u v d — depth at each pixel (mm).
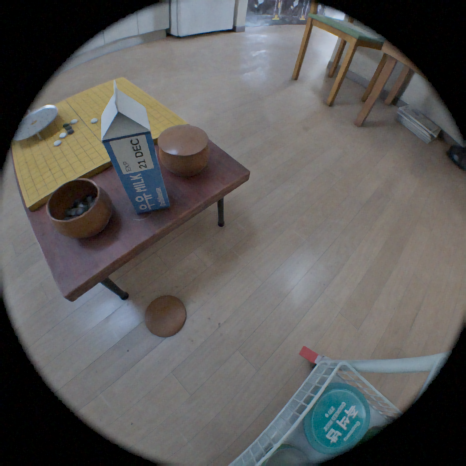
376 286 674
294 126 1084
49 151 482
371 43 963
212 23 1683
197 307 587
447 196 970
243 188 827
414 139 1211
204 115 1051
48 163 461
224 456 415
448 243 808
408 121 1258
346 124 1167
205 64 1391
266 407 481
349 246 743
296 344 564
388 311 634
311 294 640
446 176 1063
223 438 437
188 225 717
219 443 430
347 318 613
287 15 2218
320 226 773
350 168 963
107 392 456
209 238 700
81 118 559
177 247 672
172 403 465
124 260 400
